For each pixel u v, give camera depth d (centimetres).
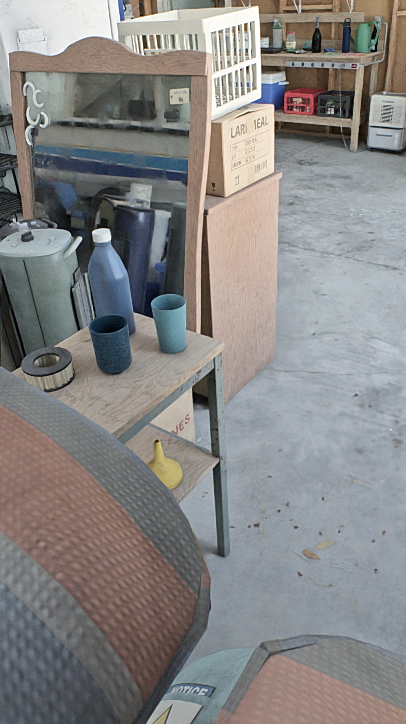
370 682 15.0
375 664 15.9
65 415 18.6
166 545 16.8
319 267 323.1
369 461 191.5
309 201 421.6
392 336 257.4
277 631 142.4
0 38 206.0
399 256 331.0
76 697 12.0
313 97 539.5
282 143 581.5
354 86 561.9
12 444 15.0
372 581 152.9
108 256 116.0
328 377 233.2
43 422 17.1
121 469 17.5
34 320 161.0
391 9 506.9
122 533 15.5
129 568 14.8
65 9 223.3
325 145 566.5
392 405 215.9
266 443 201.2
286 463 192.8
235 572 157.7
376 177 466.2
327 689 14.4
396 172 476.3
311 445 199.6
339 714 13.4
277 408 217.9
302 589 152.1
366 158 518.1
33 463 14.8
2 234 173.7
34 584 12.3
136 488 17.4
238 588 153.4
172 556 16.8
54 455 15.6
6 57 209.4
